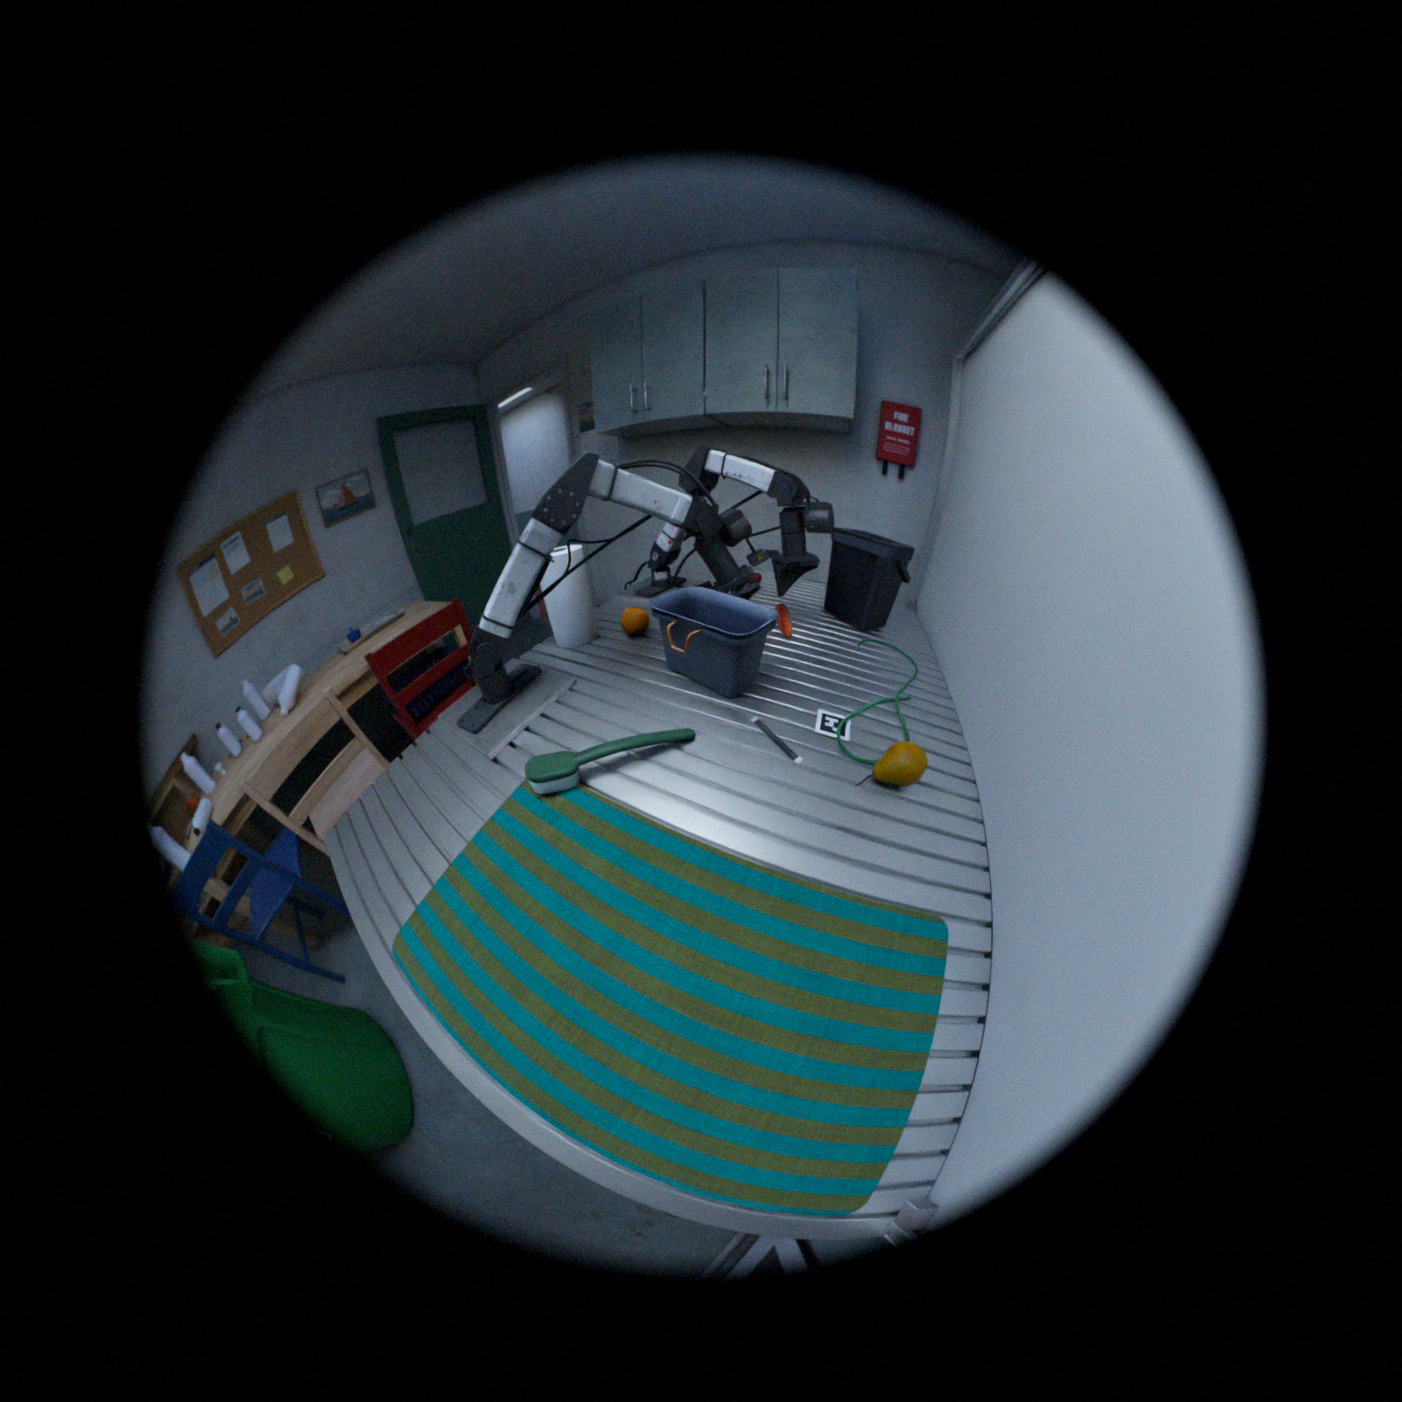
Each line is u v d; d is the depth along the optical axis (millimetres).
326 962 381
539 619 2634
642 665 598
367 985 419
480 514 1668
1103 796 118
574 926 246
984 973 167
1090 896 94
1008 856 233
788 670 594
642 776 396
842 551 671
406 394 678
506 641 427
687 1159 75
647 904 270
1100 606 136
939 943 208
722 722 485
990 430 297
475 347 731
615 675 573
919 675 586
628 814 349
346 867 228
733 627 532
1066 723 191
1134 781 84
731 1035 173
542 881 279
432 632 781
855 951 222
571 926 246
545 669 572
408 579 1434
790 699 516
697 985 210
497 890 263
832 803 360
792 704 506
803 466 1087
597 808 354
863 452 927
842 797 366
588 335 795
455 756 426
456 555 1643
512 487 2915
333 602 951
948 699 530
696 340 622
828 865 299
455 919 226
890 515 1065
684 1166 69
